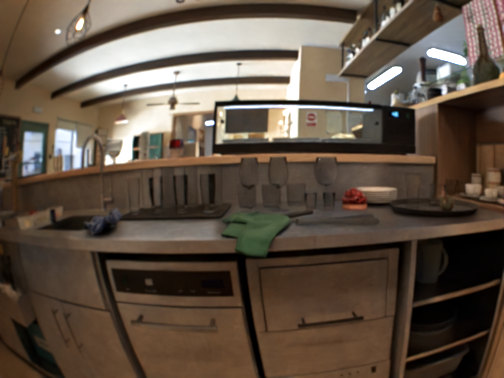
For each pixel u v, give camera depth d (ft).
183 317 2.181
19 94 3.497
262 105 3.918
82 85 8.137
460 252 4.098
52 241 1.392
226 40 9.836
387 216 3.120
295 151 4.100
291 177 4.146
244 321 2.391
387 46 8.193
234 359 2.383
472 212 3.160
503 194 3.864
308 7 7.797
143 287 2.018
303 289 2.561
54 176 2.580
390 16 6.630
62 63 5.239
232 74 14.641
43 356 1.336
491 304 3.361
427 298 2.902
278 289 2.487
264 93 18.754
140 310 2.017
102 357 1.725
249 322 2.763
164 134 16.735
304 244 2.259
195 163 3.612
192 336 2.223
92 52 6.184
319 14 7.952
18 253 1.115
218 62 12.298
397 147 4.559
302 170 4.183
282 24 9.158
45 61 3.901
